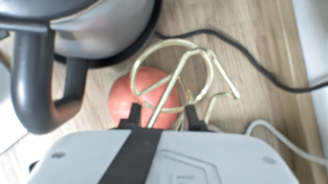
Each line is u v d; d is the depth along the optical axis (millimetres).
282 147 414
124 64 379
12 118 361
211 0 382
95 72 377
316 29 321
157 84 268
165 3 376
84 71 314
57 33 191
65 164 106
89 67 353
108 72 378
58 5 156
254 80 400
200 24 384
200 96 284
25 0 153
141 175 91
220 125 401
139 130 131
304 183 406
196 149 118
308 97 362
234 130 404
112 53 328
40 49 172
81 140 123
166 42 247
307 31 338
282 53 367
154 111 196
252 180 100
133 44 362
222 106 399
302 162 395
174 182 96
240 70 396
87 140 123
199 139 127
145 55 250
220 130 360
